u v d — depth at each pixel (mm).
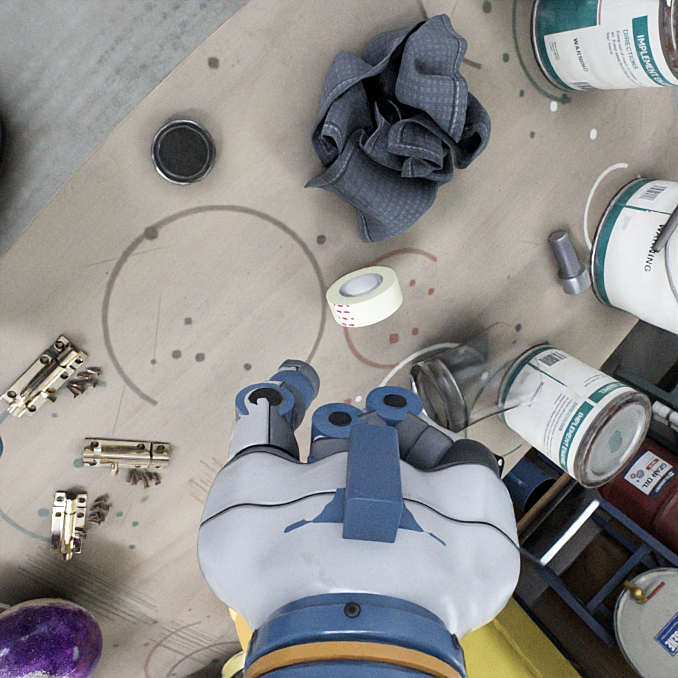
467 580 124
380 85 315
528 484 1584
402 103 296
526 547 1501
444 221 387
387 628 97
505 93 365
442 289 413
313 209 336
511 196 407
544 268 459
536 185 415
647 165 473
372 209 310
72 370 302
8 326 276
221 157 296
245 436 177
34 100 782
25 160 812
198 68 269
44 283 277
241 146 298
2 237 842
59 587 360
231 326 343
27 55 750
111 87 830
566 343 520
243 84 284
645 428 436
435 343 433
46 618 312
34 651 298
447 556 124
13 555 332
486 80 354
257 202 317
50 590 358
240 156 301
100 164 266
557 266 466
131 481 354
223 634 465
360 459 125
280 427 183
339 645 94
